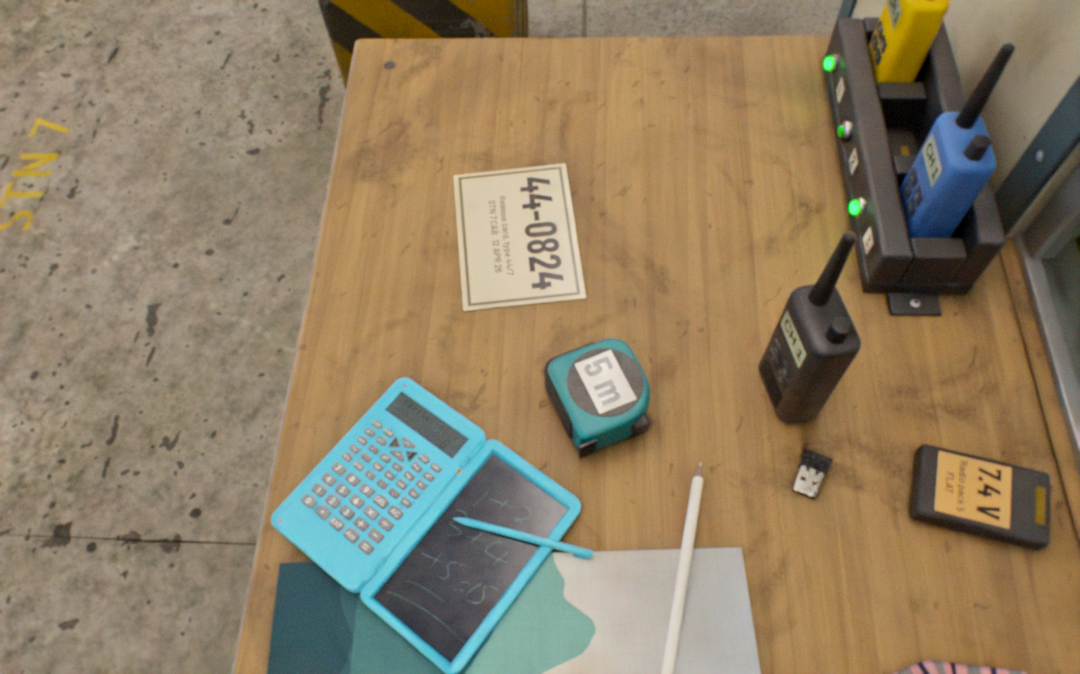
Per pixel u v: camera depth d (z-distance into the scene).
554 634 0.573
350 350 0.691
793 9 2.163
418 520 0.607
